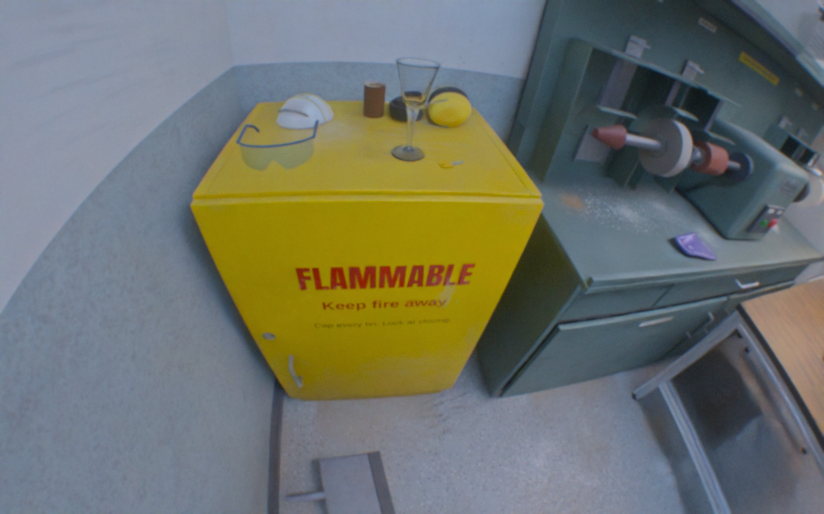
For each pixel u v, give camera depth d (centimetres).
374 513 85.5
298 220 48.6
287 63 70.1
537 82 73.7
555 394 122.9
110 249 31.1
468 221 53.8
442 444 105.5
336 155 56.1
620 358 106.1
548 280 77.9
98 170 28.2
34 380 17.4
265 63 68.9
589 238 71.7
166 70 39.9
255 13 59.7
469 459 102.1
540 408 118.1
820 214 97.7
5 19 11.4
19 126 16.0
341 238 52.6
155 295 41.2
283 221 48.3
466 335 83.0
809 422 46.2
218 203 44.0
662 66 69.8
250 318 65.4
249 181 47.8
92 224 27.7
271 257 53.4
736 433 105.7
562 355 89.6
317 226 50.0
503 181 55.8
